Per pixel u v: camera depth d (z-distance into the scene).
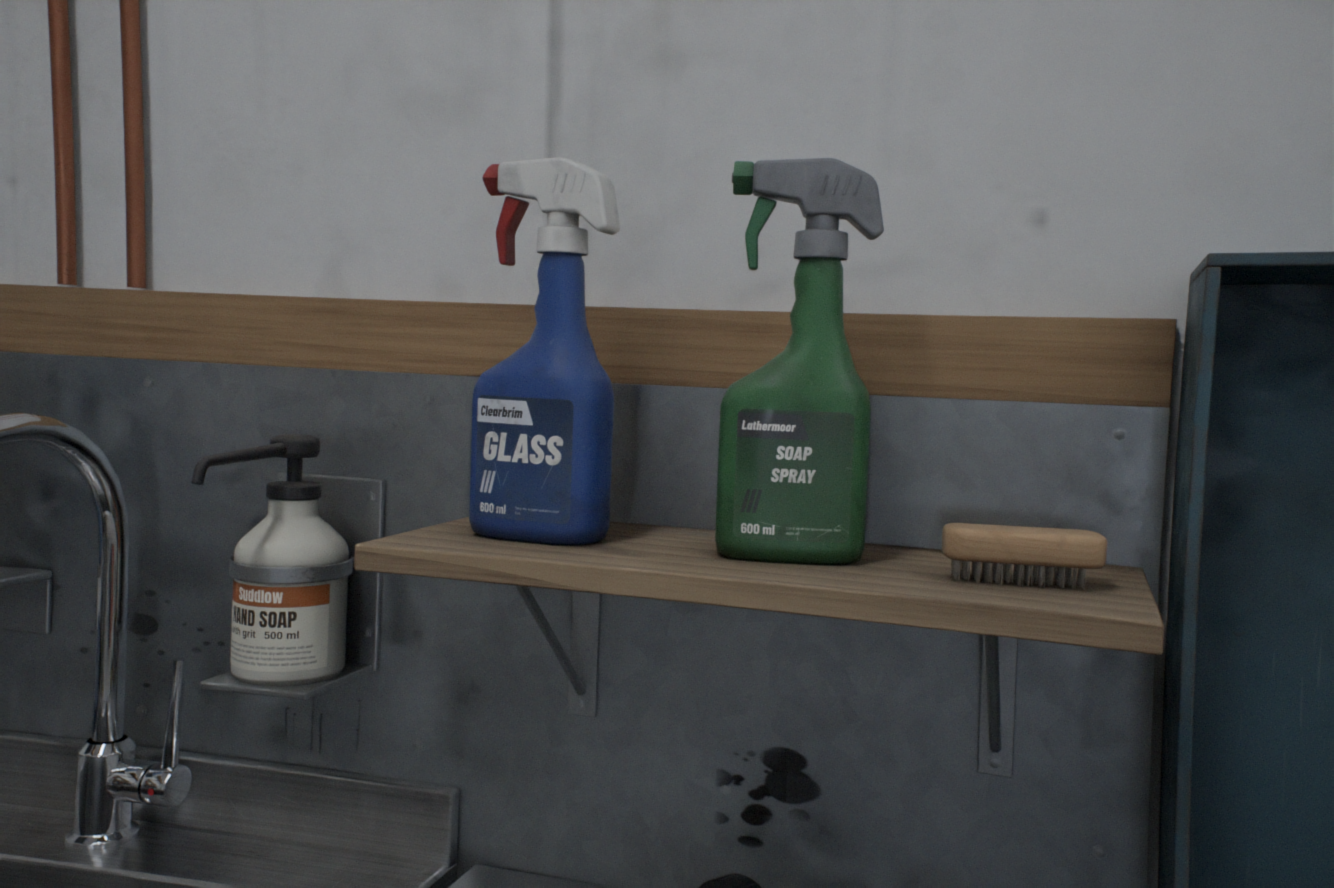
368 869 1.026
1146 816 0.880
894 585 0.753
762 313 0.943
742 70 0.958
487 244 1.032
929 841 0.926
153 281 1.132
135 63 1.102
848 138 0.936
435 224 1.045
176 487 1.111
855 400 0.806
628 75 0.986
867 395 0.815
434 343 1.029
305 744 1.085
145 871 1.021
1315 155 0.847
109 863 1.037
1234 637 0.857
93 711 1.074
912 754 0.926
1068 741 0.892
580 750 1.007
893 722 0.928
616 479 0.985
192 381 1.100
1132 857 0.884
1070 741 0.891
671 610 0.977
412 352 1.036
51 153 1.155
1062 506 0.884
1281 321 0.845
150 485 1.119
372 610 1.052
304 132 1.077
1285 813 0.852
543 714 1.016
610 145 0.994
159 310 1.108
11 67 1.161
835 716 0.942
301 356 1.068
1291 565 0.846
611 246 0.999
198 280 1.118
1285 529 0.847
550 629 0.919
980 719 0.905
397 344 1.040
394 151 1.053
